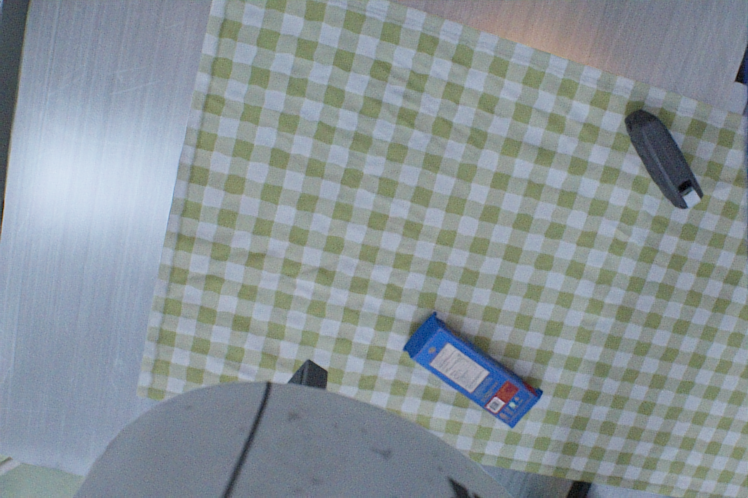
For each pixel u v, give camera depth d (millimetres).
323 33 476
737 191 541
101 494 71
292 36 475
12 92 530
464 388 543
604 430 597
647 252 549
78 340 527
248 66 478
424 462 86
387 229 523
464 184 518
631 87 508
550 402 583
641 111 494
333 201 513
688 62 507
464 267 538
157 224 506
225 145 493
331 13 473
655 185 533
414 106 497
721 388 596
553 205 530
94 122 480
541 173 521
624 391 587
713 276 562
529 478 605
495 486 95
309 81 485
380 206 517
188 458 74
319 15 472
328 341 546
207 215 507
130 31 464
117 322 526
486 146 511
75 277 512
